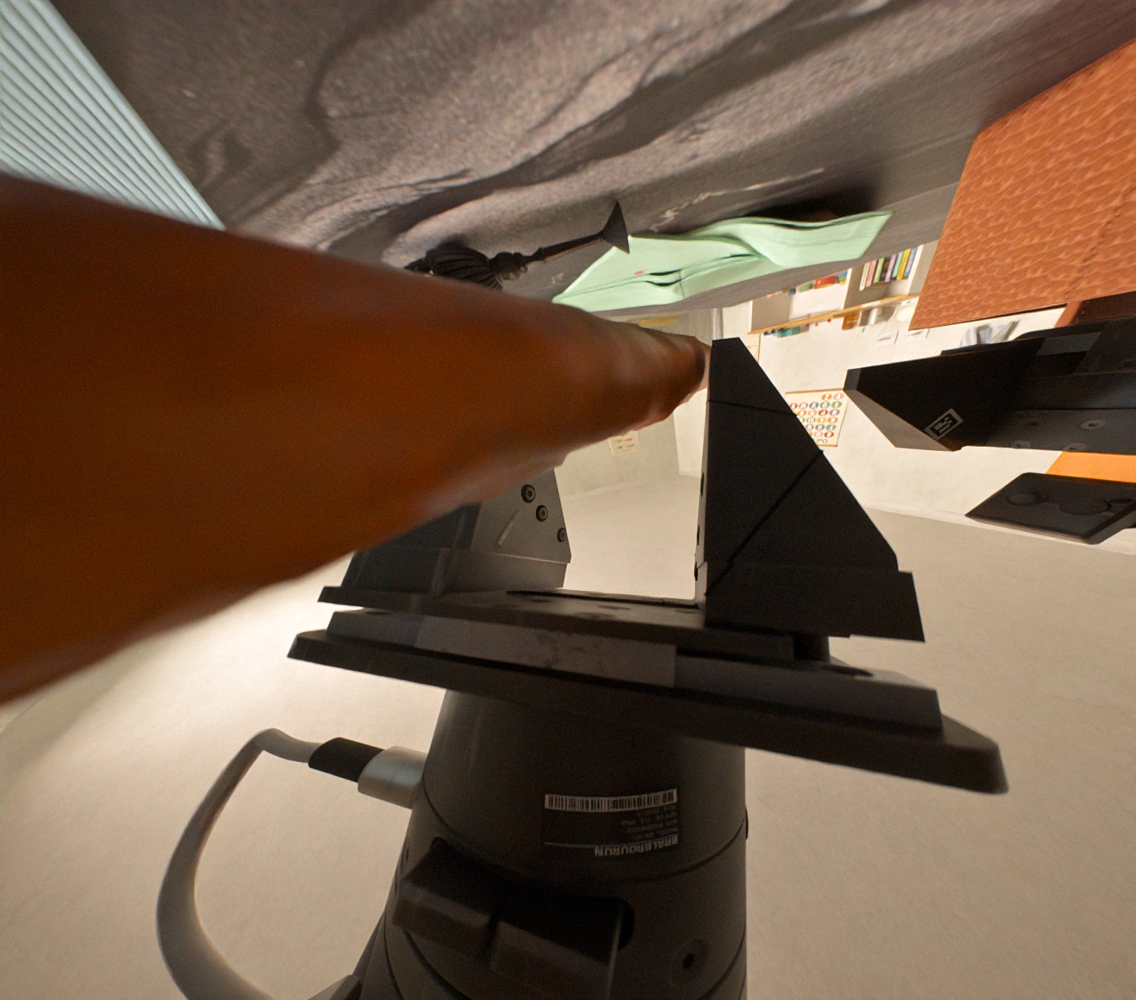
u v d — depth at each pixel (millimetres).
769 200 239
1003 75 154
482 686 51
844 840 807
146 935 824
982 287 217
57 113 107
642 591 1884
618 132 153
